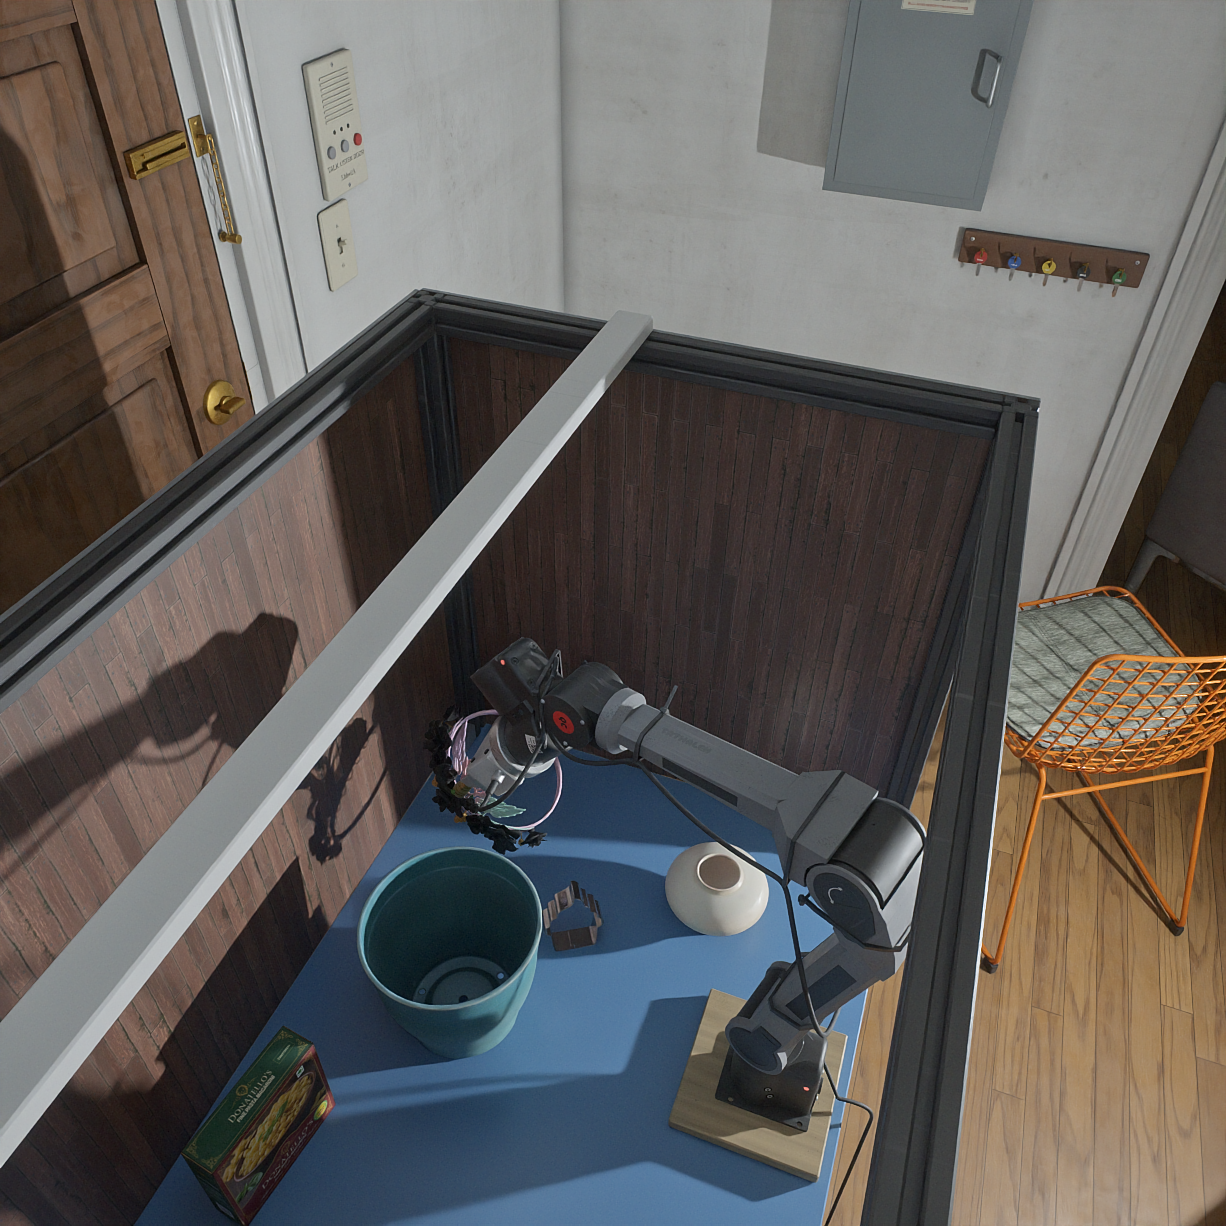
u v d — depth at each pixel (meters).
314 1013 1.104
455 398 1.095
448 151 1.791
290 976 1.121
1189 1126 1.751
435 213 1.800
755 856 1.268
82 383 1.160
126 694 0.764
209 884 0.487
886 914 0.723
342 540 1.003
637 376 1.000
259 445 0.802
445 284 1.896
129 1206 0.933
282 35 1.327
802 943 1.178
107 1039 0.843
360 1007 1.110
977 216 2.025
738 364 0.921
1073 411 2.196
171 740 0.828
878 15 1.765
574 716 0.858
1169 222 1.914
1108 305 2.041
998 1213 1.643
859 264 2.165
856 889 0.720
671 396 1.001
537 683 0.900
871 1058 1.832
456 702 1.377
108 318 1.172
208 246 1.295
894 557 1.024
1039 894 2.098
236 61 1.240
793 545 1.059
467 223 1.919
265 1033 1.087
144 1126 0.925
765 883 1.178
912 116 1.842
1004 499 0.773
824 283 2.217
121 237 1.175
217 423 1.383
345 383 0.888
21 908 0.716
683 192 2.204
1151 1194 1.668
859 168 1.928
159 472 1.317
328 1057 1.068
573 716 0.859
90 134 1.102
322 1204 0.962
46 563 1.179
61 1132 0.816
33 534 1.152
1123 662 1.494
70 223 1.098
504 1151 1.001
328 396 0.868
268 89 1.327
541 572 1.211
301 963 1.139
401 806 1.294
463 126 1.818
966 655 0.631
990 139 1.822
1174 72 1.771
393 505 1.084
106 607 0.683
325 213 1.493
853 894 0.726
